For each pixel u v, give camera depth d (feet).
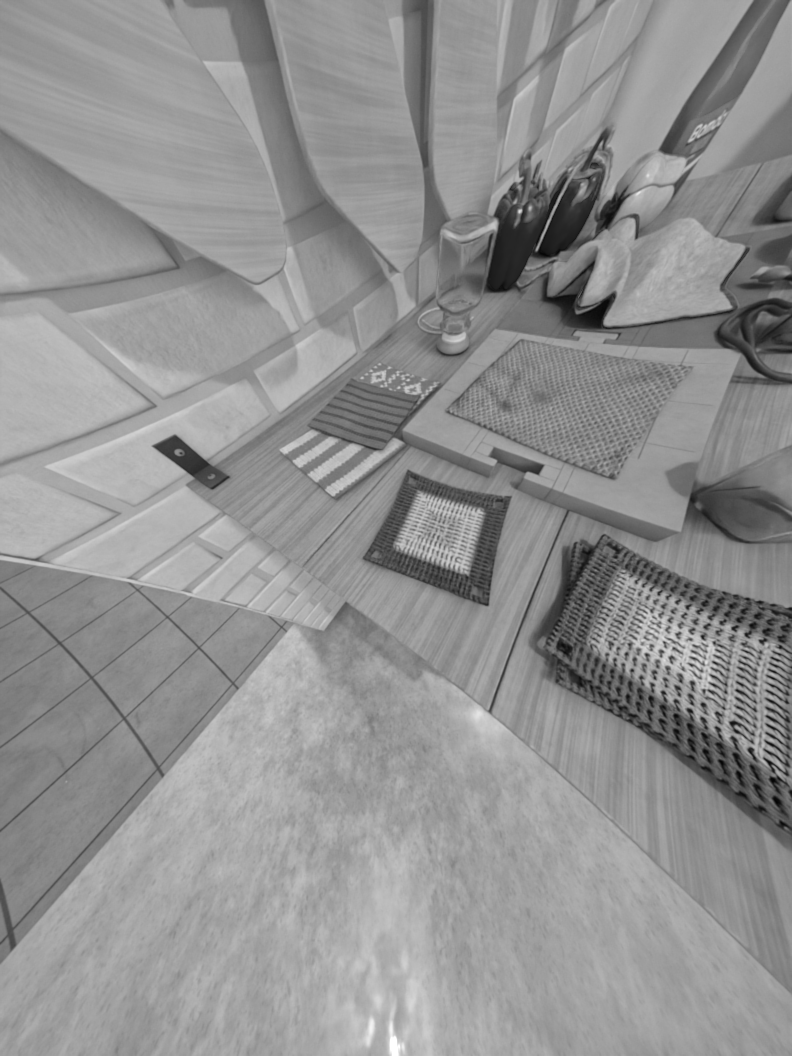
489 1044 1.870
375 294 1.333
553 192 1.711
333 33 0.760
